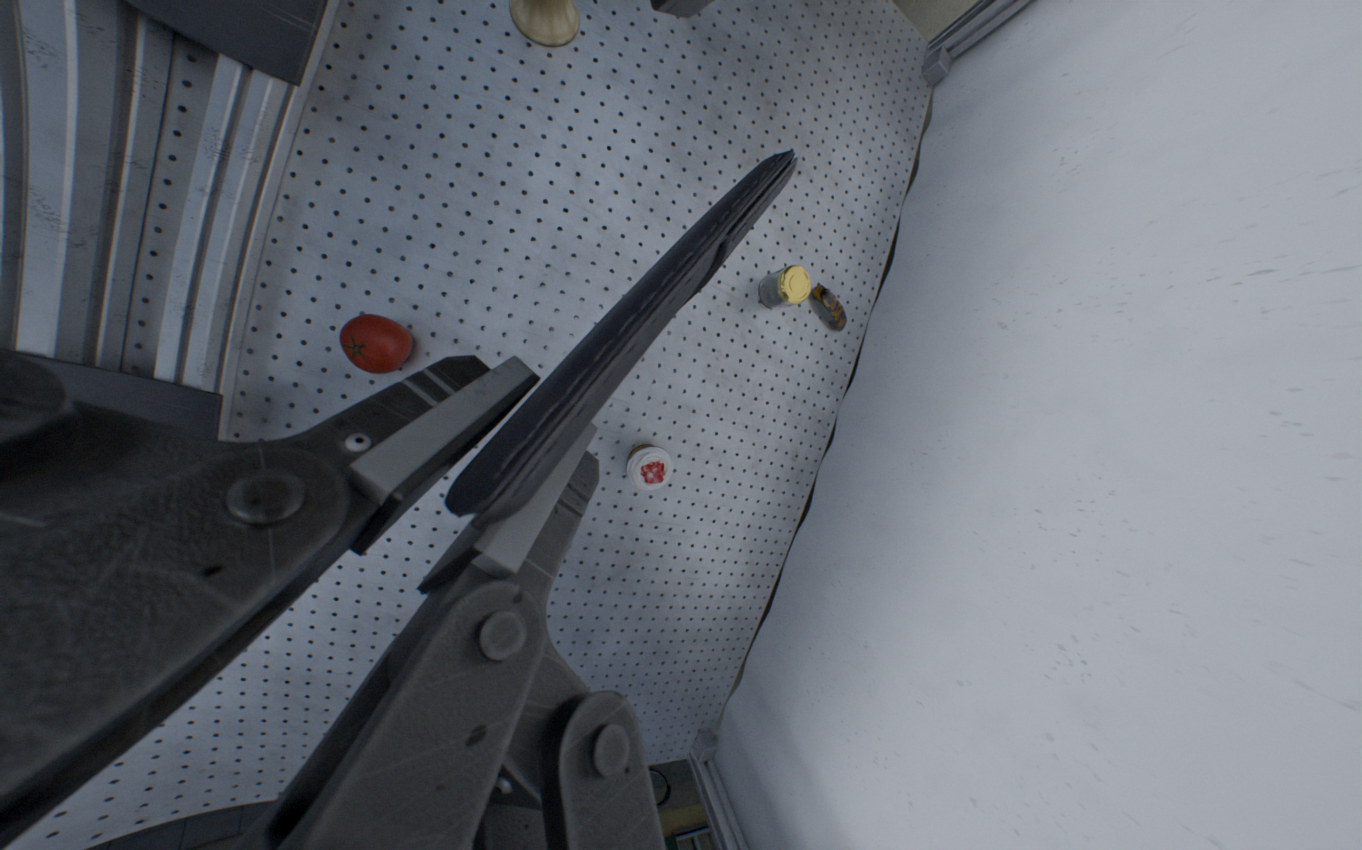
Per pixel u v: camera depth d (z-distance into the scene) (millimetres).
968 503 363
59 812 298
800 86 443
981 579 329
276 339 298
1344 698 154
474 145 328
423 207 324
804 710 476
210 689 321
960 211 454
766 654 583
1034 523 300
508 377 55
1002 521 325
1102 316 280
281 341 300
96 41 203
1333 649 158
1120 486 244
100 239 226
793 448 560
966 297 418
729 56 401
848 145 490
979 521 344
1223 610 181
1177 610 196
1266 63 220
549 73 337
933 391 439
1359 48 200
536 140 348
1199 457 205
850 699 422
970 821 262
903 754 339
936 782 299
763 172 65
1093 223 301
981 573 330
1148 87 269
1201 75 242
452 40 299
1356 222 181
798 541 591
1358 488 161
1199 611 188
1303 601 165
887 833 317
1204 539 196
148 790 318
